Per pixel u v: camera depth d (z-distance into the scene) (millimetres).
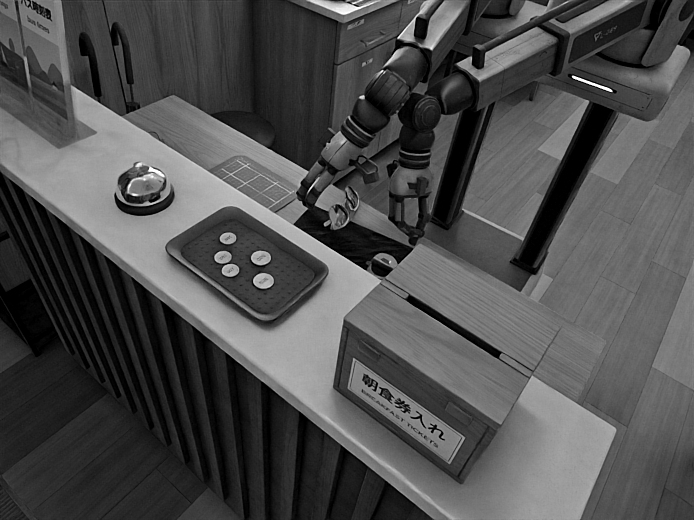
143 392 1346
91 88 1660
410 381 484
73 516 1386
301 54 1999
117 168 824
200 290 669
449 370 469
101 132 887
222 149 1327
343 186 2502
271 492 1101
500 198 2564
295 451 831
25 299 1805
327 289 692
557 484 538
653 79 1079
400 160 955
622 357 1950
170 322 901
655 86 1075
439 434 501
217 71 2051
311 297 680
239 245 727
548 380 937
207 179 828
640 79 1085
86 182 793
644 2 1005
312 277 700
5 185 1094
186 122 1396
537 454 559
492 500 520
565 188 1600
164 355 1054
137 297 915
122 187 739
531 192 2625
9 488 1418
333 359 617
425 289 535
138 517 1400
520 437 571
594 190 2695
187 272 688
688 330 2079
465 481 531
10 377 1643
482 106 959
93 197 771
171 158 856
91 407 1602
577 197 2636
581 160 1523
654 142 3109
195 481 1480
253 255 714
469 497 520
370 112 879
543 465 551
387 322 500
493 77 922
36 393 1615
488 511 512
